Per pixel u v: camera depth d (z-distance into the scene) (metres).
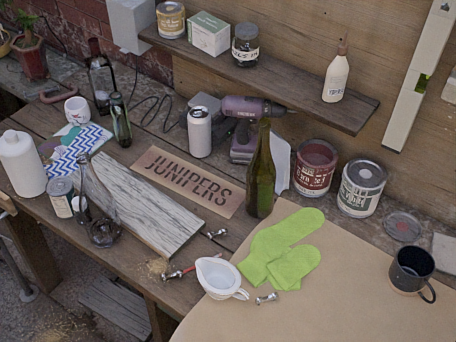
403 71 1.131
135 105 1.629
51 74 1.861
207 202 1.377
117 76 1.734
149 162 1.471
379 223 1.344
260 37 1.312
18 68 1.880
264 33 1.296
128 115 1.605
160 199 1.358
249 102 1.322
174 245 1.263
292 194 1.404
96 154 1.490
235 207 1.368
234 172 1.453
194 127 1.390
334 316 1.166
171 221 1.311
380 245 1.298
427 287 1.221
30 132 1.546
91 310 1.981
